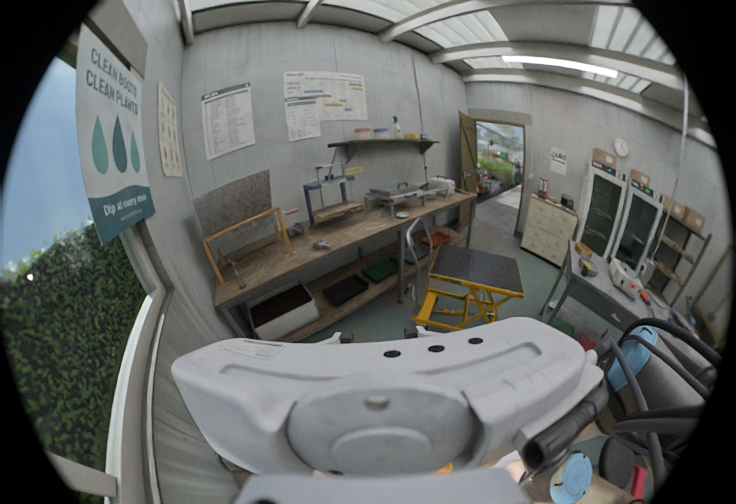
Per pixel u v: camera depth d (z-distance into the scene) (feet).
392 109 5.649
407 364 0.237
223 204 2.757
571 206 5.178
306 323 4.920
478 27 1.928
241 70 2.385
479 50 3.215
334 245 4.123
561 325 3.301
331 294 5.890
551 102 3.525
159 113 0.999
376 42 3.738
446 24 2.356
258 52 2.282
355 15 2.292
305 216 5.650
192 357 0.180
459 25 2.195
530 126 5.500
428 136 7.186
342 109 4.718
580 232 4.396
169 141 1.651
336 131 5.003
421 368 0.220
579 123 2.791
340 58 3.652
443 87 6.378
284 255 4.009
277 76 3.099
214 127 2.873
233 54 1.895
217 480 0.388
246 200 3.032
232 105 2.859
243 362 0.239
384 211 5.610
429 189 7.245
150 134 0.933
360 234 4.441
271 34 2.044
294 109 3.941
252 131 3.597
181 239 2.215
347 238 4.337
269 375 0.225
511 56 2.401
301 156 4.779
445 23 2.309
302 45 2.794
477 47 3.156
